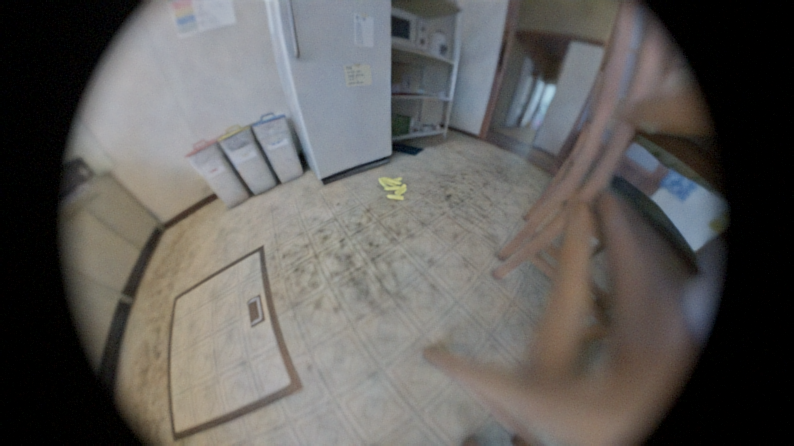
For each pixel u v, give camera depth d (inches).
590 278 3.52
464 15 33.09
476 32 35.63
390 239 23.57
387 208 28.53
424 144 54.71
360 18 14.52
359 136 31.39
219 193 25.21
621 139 3.67
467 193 32.35
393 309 16.41
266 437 5.24
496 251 21.68
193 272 16.55
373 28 16.76
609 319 2.07
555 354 2.49
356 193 31.89
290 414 7.58
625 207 4.19
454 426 7.50
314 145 26.53
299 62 15.42
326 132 26.37
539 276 18.01
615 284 2.49
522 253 13.67
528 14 30.29
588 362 8.14
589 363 8.00
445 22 36.49
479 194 32.26
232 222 25.90
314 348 12.82
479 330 14.15
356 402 9.41
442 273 19.55
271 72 24.93
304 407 8.38
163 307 10.66
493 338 13.29
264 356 11.15
